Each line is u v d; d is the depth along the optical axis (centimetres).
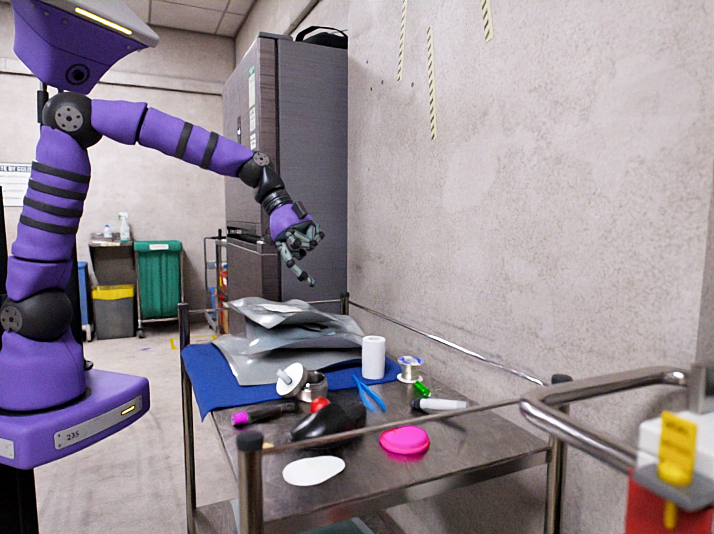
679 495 27.5
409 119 110.8
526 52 77.3
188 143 90.4
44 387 87.5
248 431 48.2
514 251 81.8
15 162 419.7
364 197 134.5
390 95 118.4
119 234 458.5
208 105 480.0
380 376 92.1
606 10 64.1
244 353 101.3
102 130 85.5
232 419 72.2
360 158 135.7
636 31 60.4
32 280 85.9
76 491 197.9
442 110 98.9
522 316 80.8
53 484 202.9
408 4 108.9
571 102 69.8
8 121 414.4
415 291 111.9
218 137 93.4
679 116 56.1
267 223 143.2
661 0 57.4
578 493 71.9
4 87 410.6
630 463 35.0
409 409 78.4
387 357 106.1
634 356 62.7
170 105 465.7
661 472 29.0
